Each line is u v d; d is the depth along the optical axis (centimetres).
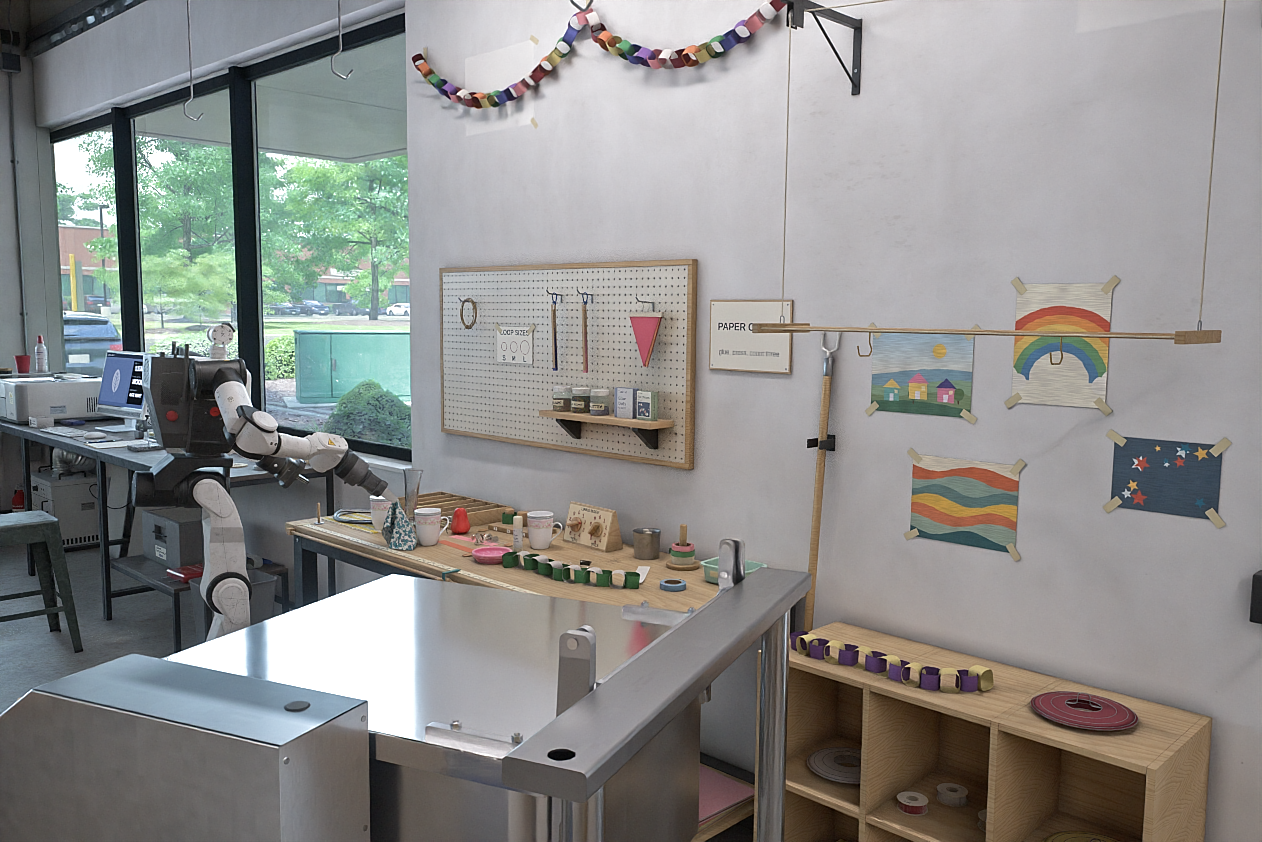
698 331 313.1
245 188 533.1
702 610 160.8
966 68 248.3
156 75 576.5
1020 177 241.0
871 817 238.6
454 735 135.2
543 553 324.8
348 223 3929.6
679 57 303.6
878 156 266.4
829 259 278.9
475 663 164.7
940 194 255.2
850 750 270.4
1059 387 238.0
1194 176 215.7
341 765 132.6
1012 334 204.4
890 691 232.5
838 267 277.1
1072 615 239.8
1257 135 207.4
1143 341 224.8
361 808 136.8
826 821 285.8
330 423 995.3
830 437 282.2
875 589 276.1
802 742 273.7
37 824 141.8
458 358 395.4
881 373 270.0
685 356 314.3
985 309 249.2
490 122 375.5
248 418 296.1
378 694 151.1
